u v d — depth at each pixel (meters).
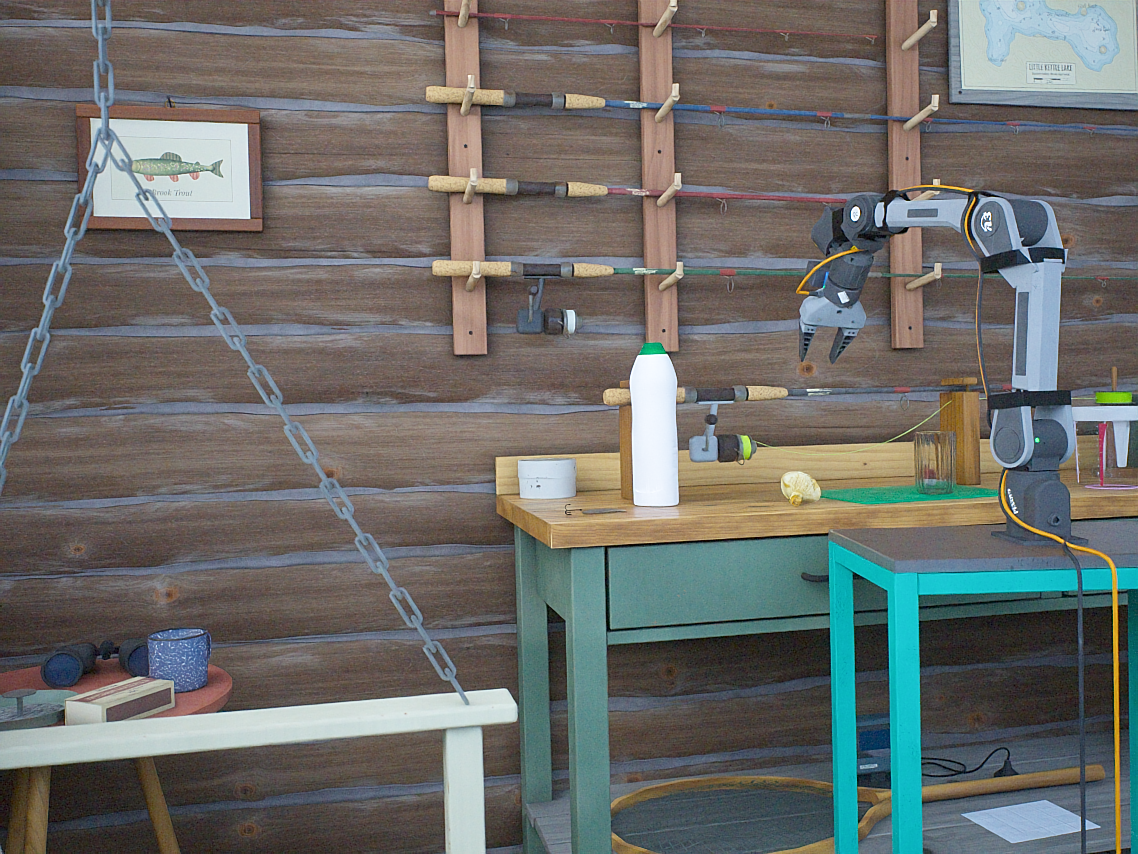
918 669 1.195
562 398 1.987
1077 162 2.211
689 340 2.039
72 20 1.793
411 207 1.914
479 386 1.946
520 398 1.969
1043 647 2.219
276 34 1.864
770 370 2.069
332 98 1.885
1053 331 1.307
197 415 1.850
